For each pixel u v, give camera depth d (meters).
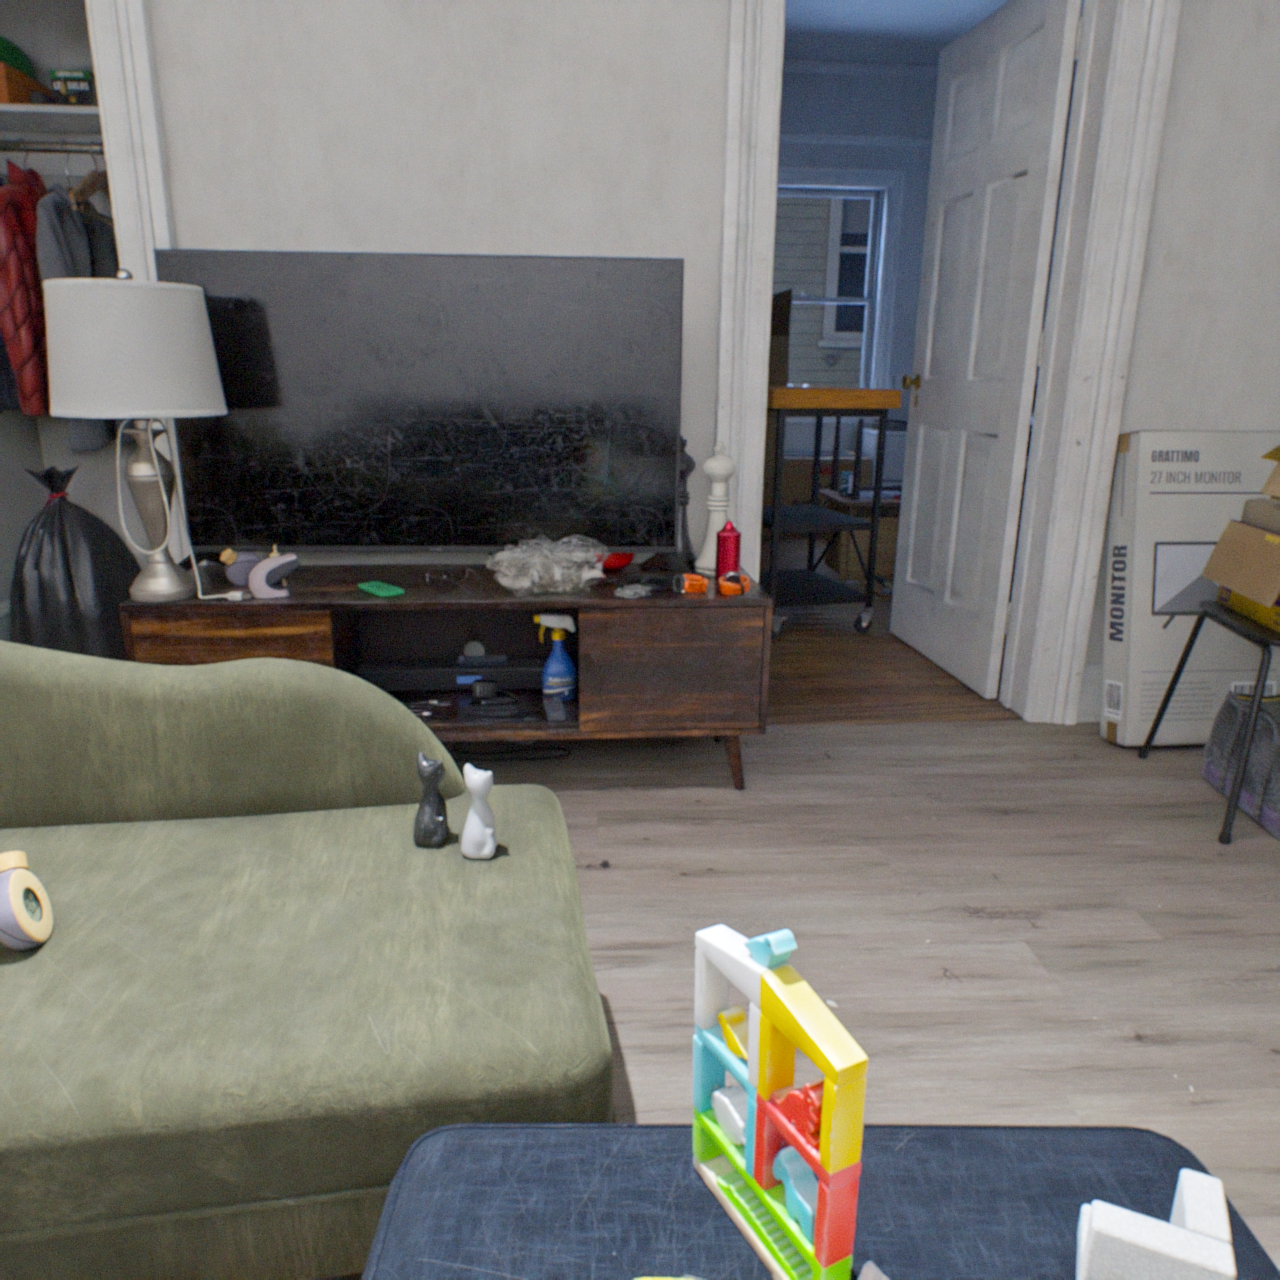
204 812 1.264
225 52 2.171
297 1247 0.846
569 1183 0.647
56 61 3.163
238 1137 0.805
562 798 2.262
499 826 1.248
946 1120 1.300
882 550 4.661
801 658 3.391
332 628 2.195
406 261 2.116
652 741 2.616
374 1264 0.601
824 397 3.392
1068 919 1.784
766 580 3.926
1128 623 2.538
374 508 2.262
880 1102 1.330
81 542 2.383
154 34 2.149
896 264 6.088
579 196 2.318
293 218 2.277
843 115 5.842
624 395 2.220
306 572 2.354
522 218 2.321
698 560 2.382
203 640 2.058
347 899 1.080
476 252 2.333
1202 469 2.508
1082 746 2.617
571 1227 0.613
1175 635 2.544
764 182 2.327
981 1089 1.357
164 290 1.842
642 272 2.148
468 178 2.286
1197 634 2.344
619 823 2.140
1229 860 2.008
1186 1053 1.434
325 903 1.072
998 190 2.837
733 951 0.575
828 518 3.696
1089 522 2.621
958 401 3.105
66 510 2.407
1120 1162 0.670
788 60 5.686
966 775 2.418
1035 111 2.607
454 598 2.107
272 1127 0.808
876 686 3.098
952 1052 1.430
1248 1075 1.390
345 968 0.958
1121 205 2.407
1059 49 2.486
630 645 2.145
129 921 1.030
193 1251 0.829
